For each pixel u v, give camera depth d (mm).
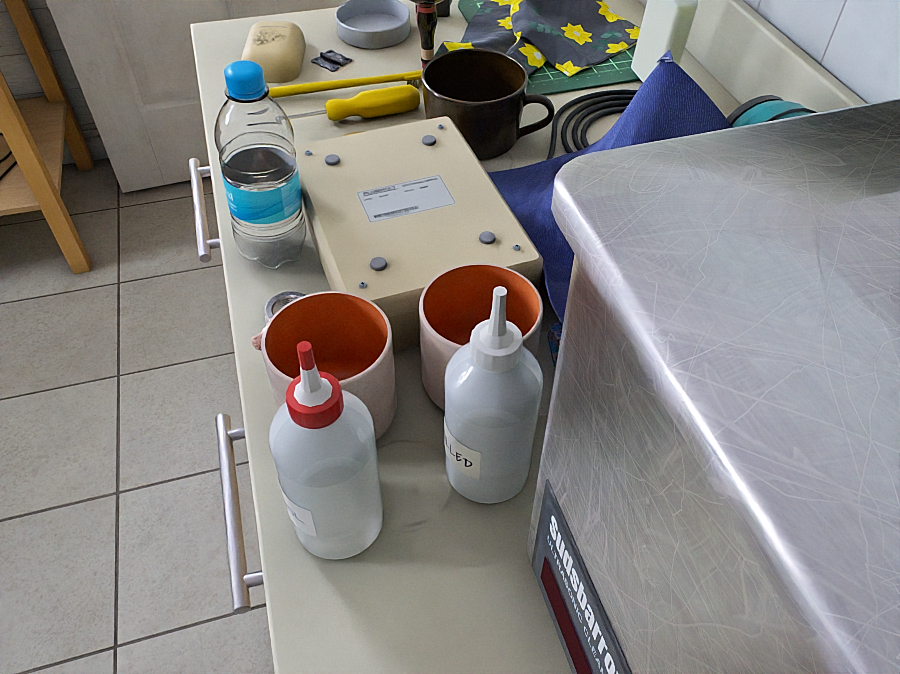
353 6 917
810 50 714
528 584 452
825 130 276
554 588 392
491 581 453
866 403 191
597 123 780
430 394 527
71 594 1375
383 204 594
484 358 404
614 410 270
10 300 1862
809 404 192
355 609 441
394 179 615
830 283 218
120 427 1615
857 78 667
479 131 706
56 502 1497
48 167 1860
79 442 1590
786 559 171
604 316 261
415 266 547
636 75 837
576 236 248
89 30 1809
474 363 415
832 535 171
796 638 188
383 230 573
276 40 830
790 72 721
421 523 478
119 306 1853
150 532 1455
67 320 1819
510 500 489
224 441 616
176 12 1848
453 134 659
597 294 263
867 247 228
